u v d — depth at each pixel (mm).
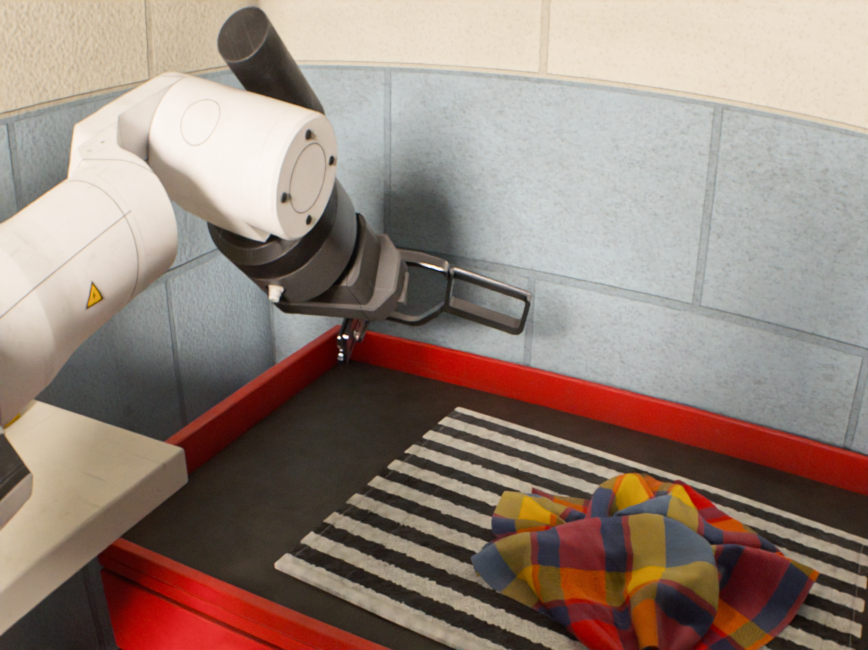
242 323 1065
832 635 613
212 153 411
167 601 657
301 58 934
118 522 448
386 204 972
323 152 434
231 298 1031
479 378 952
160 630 679
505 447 837
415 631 612
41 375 330
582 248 891
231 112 409
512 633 607
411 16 855
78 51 699
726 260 826
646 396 875
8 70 631
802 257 788
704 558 623
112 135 379
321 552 680
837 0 665
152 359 917
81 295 339
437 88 881
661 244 850
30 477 285
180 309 943
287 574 662
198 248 947
